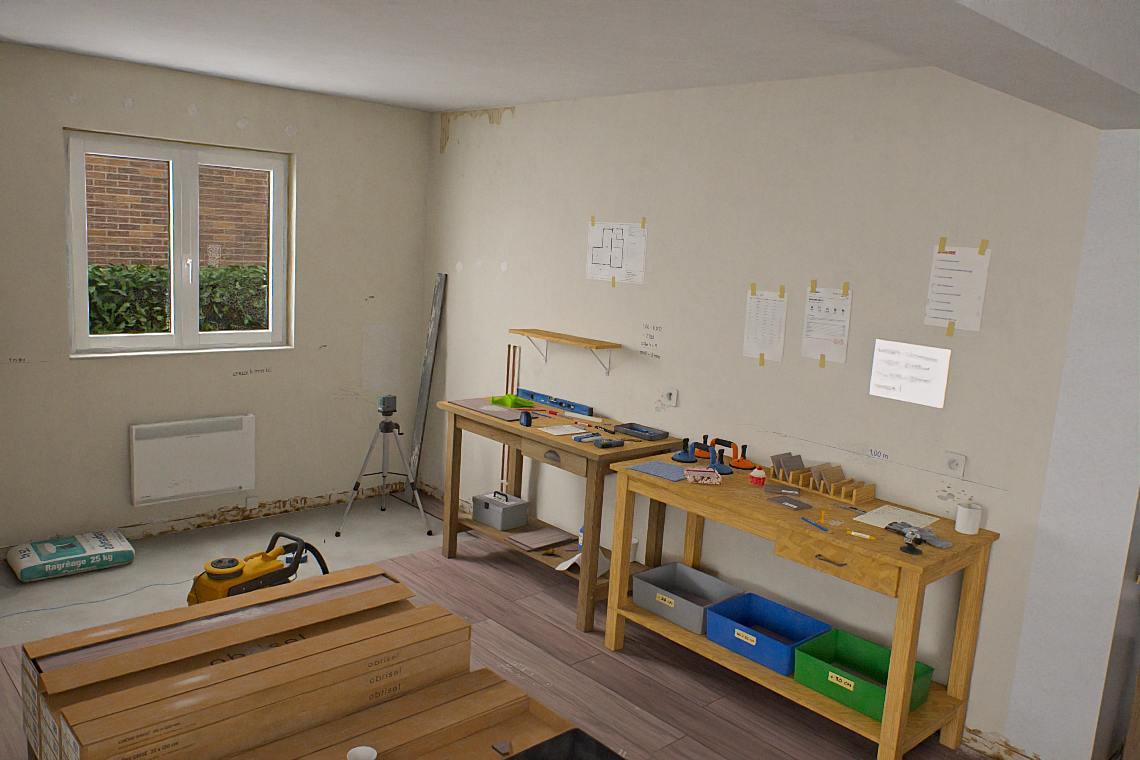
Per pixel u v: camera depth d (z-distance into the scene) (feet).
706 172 13.343
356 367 18.382
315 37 11.479
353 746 8.323
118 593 13.694
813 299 12.132
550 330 16.196
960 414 10.750
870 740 10.924
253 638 9.602
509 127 16.681
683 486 11.571
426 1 9.204
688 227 13.667
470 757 8.573
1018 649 10.425
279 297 17.229
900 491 11.385
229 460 16.580
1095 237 9.549
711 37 9.979
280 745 8.263
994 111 10.232
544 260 16.193
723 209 13.156
